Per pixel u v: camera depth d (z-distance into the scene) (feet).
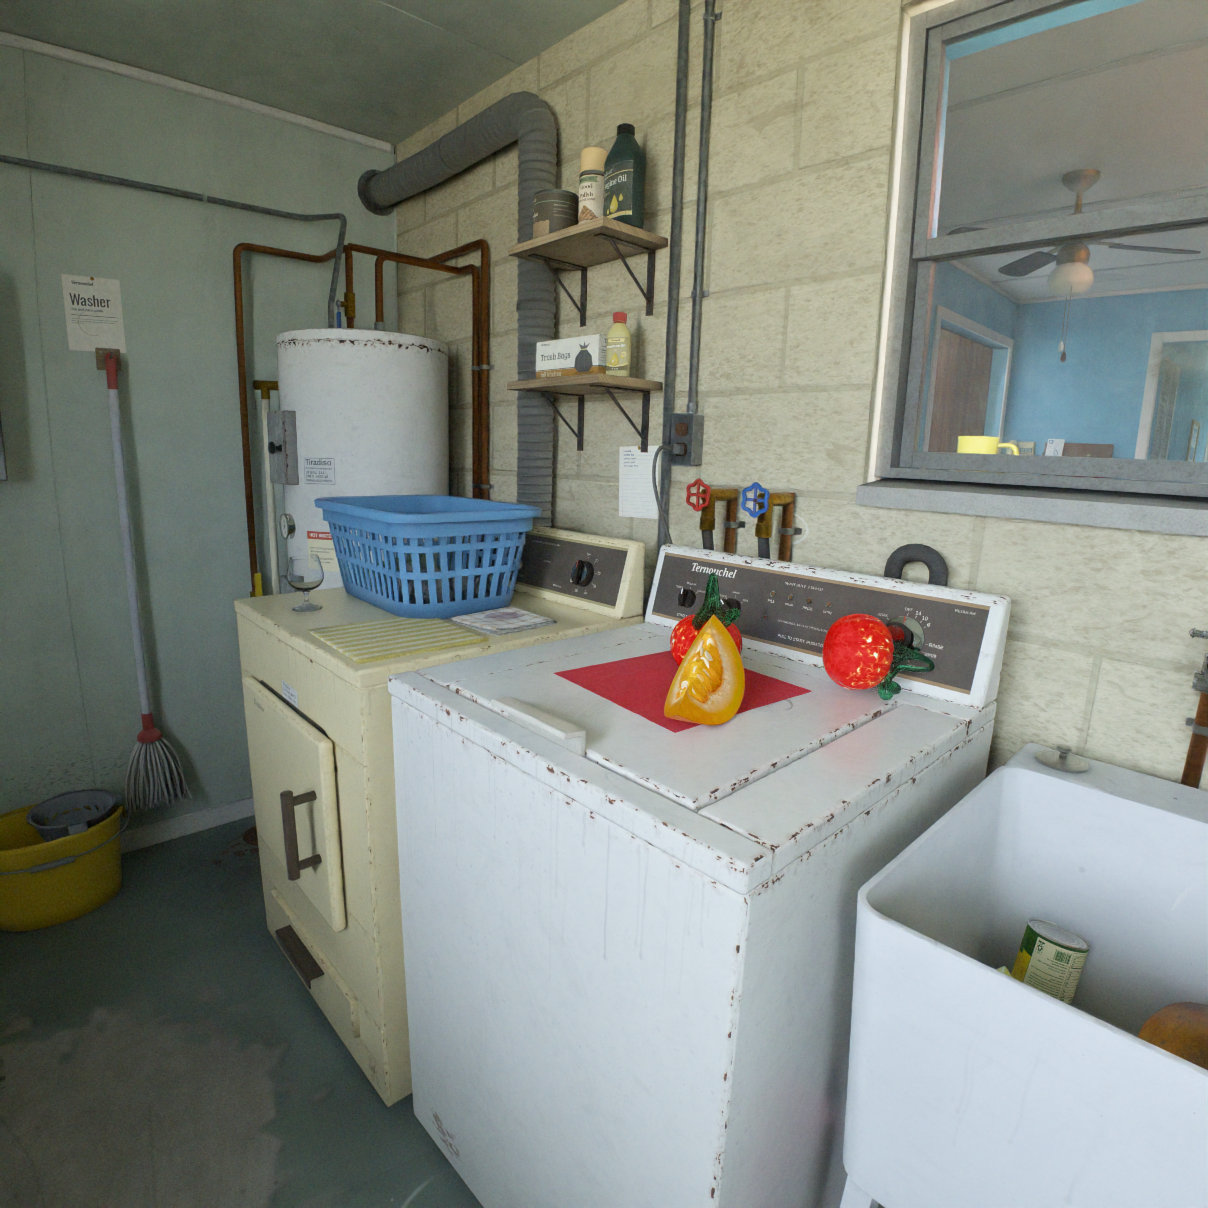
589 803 2.455
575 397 5.889
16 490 5.850
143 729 6.691
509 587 5.259
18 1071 4.318
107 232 5.964
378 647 3.986
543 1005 2.872
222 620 7.247
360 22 5.259
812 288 4.195
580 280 5.671
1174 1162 1.518
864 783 2.505
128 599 6.606
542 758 2.653
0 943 5.485
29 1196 3.533
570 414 5.955
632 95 5.028
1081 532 3.315
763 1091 2.333
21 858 5.499
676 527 5.237
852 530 4.205
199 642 7.124
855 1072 2.203
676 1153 2.358
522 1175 3.216
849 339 4.064
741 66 4.338
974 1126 1.900
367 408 6.003
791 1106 2.535
